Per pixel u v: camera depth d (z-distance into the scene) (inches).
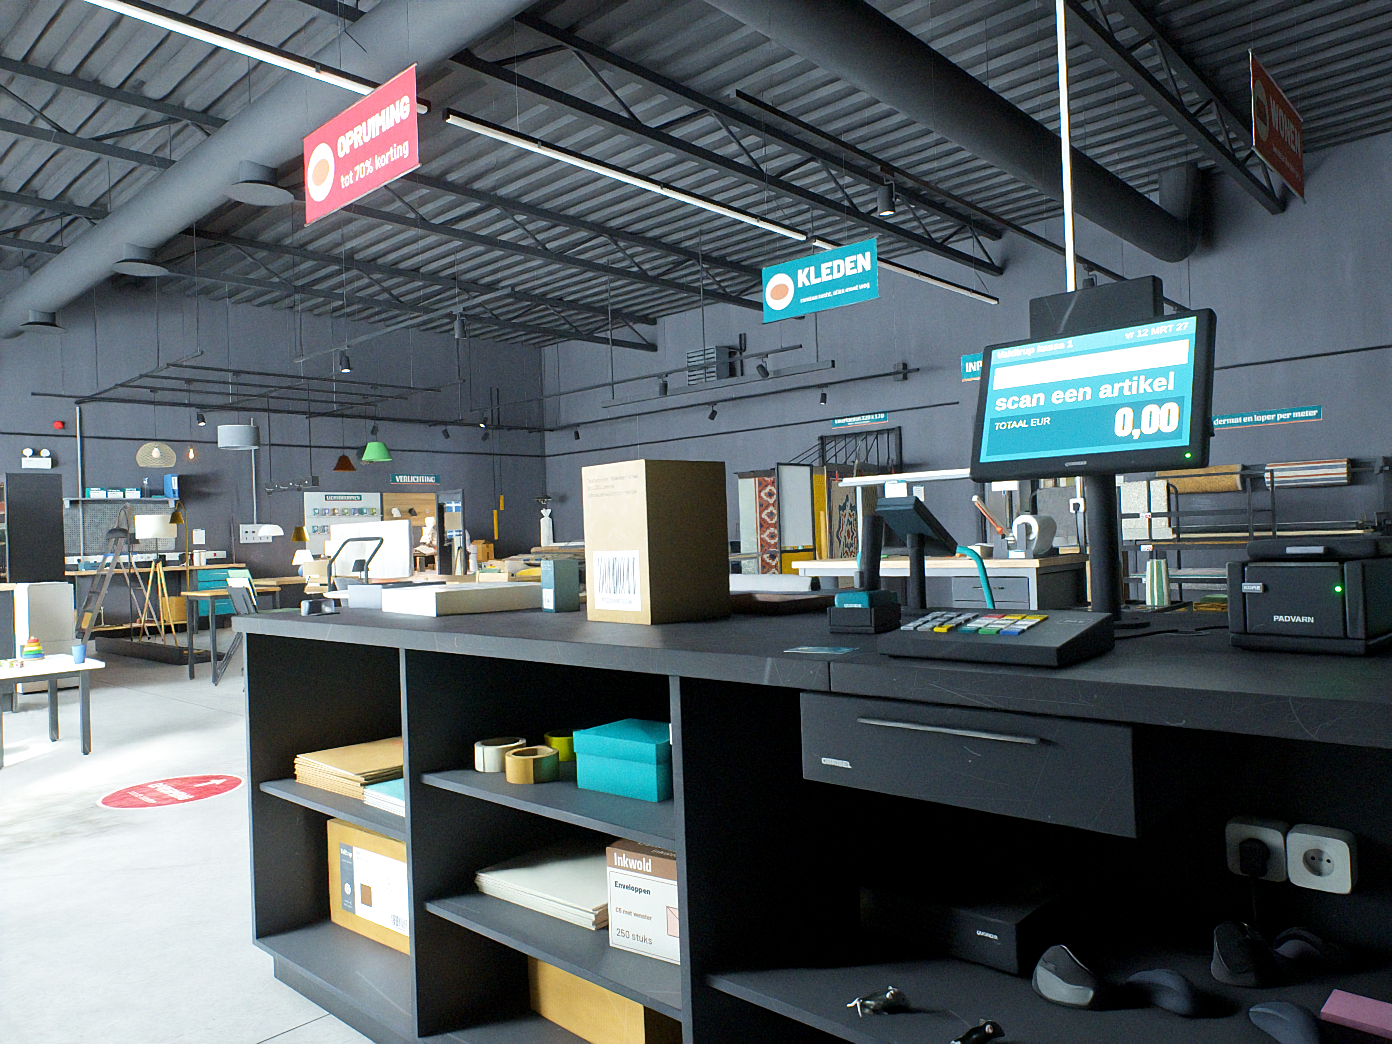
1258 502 390.74
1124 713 36.98
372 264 475.81
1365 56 300.56
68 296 375.72
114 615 493.53
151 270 323.13
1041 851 66.65
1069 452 54.95
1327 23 277.18
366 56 206.25
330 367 583.35
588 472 73.53
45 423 474.30
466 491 651.42
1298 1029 44.26
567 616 78.34
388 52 202.24
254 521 546.91
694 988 54.29
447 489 640.56
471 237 379.34
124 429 499.81
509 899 73.59
